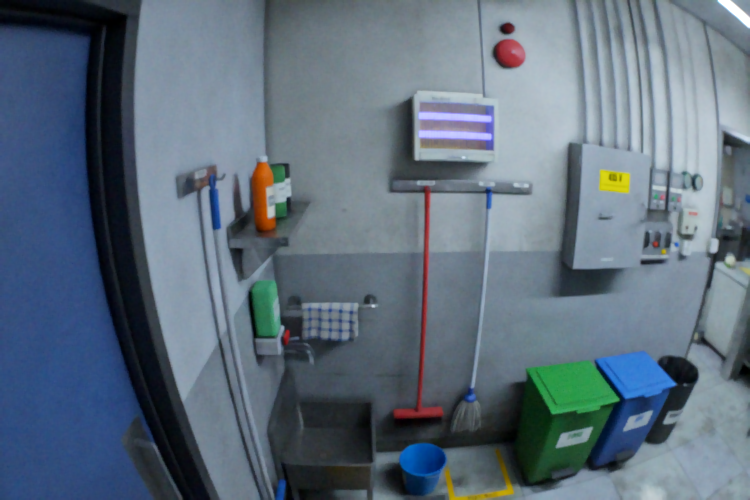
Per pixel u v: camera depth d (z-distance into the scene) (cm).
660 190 170.0
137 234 68.4
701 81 152.9
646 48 151.2
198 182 97.7
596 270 194.5
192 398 91.6
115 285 68.2
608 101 164.4
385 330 204.5
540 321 204.0
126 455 67.5
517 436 215.4
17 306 41.1
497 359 211.2
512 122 170.6
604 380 184.3
